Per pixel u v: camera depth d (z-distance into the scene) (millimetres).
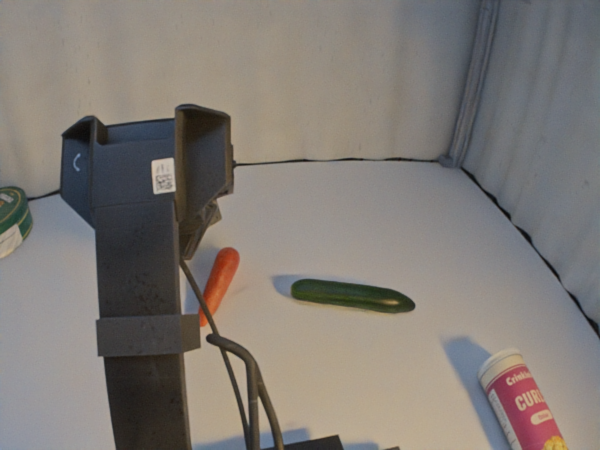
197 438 537
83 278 713
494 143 898
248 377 246
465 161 1042
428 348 645
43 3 551
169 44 712
